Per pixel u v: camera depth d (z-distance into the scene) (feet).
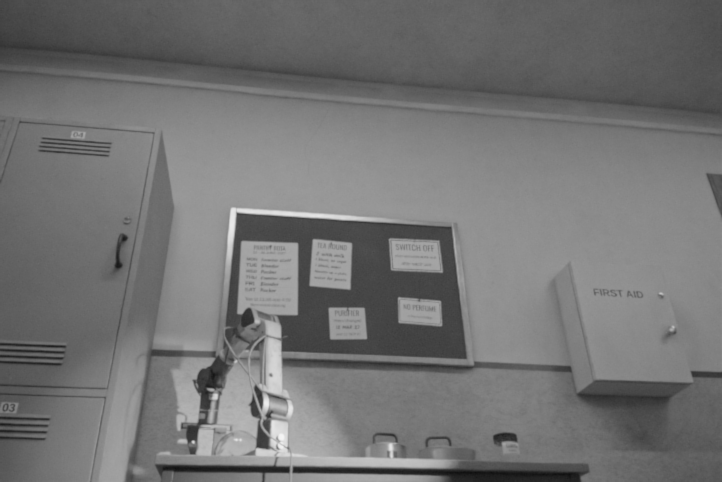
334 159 9.046
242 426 7.018
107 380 5.594
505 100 10.099
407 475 5.267
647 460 7.470
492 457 7.234
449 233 8.618
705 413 7.872
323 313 7.765
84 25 8.939
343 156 9.096
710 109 10.534
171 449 6.802
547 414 7.581
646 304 7.948
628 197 9.440
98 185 6.561
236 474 5.088
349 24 8.978
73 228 6.279
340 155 9.098
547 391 7.727
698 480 7.431
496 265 8.528
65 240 6.203
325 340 7.593
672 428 7.713
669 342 7.722
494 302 8.239
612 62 9.654
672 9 8.849
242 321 6.198
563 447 7.409
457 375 7.664
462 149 9.471
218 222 8.263
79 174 6.595
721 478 7.480
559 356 7.983
